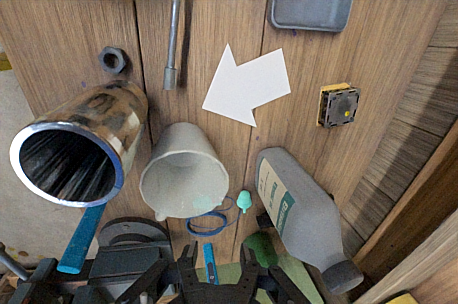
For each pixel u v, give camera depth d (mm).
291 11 223
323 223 203
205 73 251
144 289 124
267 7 221
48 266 297
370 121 352
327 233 201
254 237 460
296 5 220
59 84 219
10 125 996
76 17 188
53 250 1620
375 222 413
